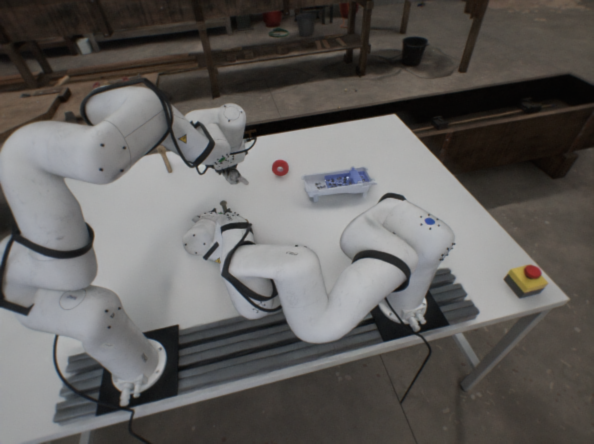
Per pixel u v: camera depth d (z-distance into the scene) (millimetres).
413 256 619
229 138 862
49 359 873
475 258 1032
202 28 3219
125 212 1265
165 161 1387
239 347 828
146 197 1322
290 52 3689
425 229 655
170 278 1037
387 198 721
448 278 939
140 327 924
